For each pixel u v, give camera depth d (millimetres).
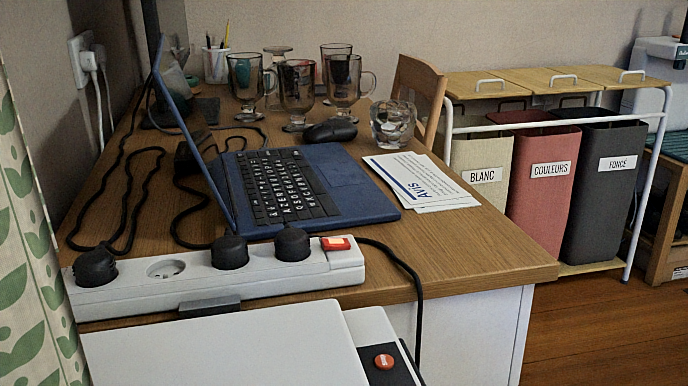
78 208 760
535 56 1847
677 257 1851
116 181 853
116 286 513
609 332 1637
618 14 1857
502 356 668
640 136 1672
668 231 1775
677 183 1710
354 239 599
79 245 661
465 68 1804
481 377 674
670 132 1978
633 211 1989
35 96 728
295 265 546
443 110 1846
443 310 615
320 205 730
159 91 935
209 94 1407
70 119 880
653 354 1545
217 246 538
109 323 518
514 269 604
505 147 1578
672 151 1773
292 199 747
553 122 1551
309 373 414
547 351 1560
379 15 1666
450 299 611
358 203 736
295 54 1653
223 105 1298
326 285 563
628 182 1735
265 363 425
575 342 1596
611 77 1653
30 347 94
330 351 438
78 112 932
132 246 658
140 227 705
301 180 811
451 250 644
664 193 2056
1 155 84
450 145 1501
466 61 1794
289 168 858
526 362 1518
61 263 622
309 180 811
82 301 505
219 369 419
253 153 926
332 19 1638
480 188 1617
